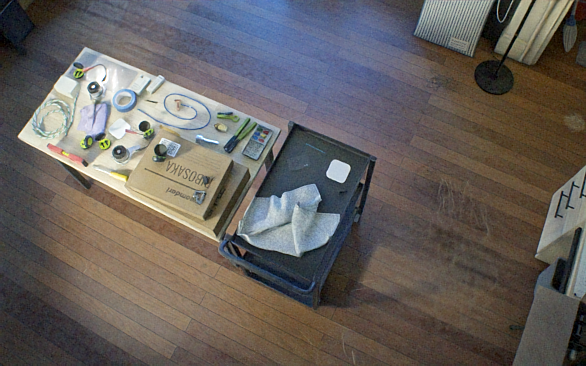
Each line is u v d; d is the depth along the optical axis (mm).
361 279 2881
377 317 2790
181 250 2985
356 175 2284
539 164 3130
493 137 3218
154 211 3090
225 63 3518
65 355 2750
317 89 3405
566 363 1960
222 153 2407
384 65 3468
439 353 2696
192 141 2439
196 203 2143
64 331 2805
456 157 3169
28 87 3507
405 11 3659
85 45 3638
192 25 3669
